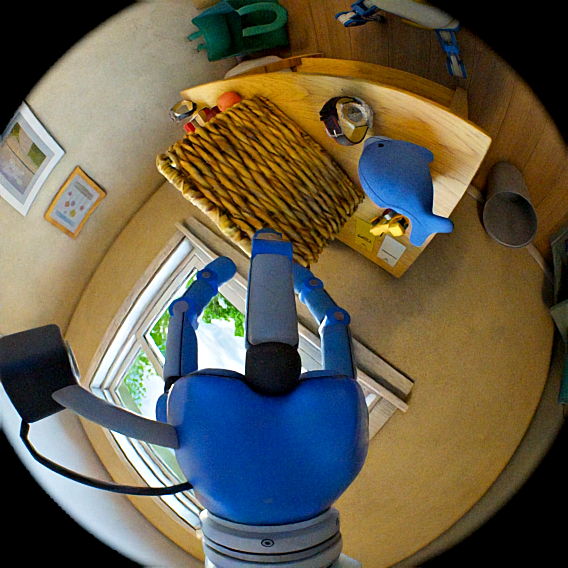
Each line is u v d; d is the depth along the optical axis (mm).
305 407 50
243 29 307
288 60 455
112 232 881
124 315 695
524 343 329
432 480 273
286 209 321
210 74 666
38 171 278
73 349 725
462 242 536
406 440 373
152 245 804
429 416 382
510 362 336
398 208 226
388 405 421
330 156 338
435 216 195
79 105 267
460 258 520
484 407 321
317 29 357
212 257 652
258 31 311
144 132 680
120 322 689
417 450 347
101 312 749
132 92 451
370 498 309
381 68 349
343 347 109
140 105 544
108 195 738
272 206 315
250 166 298
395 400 400
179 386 50
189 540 242
